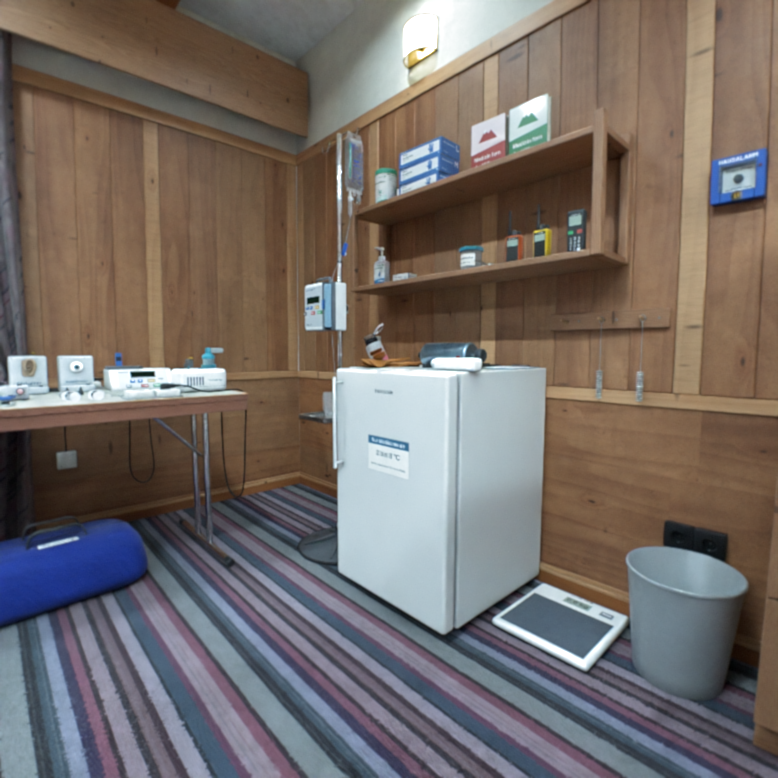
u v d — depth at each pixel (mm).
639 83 1412
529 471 1641
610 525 1560
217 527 2297
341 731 1055
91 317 2205
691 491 1371
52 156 2053
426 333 2155
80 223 2147
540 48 1650
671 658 1145
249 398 2805
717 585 1262
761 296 1220
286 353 2963
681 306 1365
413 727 1067
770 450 1223
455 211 1987
